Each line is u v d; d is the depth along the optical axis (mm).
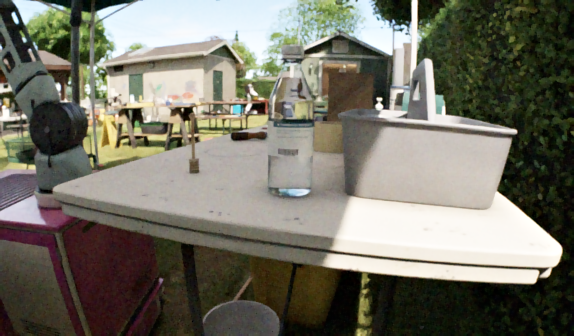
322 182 518
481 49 1444
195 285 592
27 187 808
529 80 860
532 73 817
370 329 1107
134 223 397
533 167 912
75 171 687
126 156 4444
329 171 596
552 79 736
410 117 611
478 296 1232
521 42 948
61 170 658
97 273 719
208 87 12461
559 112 725
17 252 580
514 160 989
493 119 1275
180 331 1097
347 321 1169
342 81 990
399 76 2927
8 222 561
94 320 678
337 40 9162
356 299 1323
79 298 629
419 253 299
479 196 384
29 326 642
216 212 375
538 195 797
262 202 415
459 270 295
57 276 595
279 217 365
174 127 8536
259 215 370
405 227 339
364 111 725
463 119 627
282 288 1130
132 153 4544
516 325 835
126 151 4634
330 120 1032
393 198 424
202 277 1489
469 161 374
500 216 366
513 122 1085
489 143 357
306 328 1158
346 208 399
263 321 958
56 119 632
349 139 421
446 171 388
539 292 724
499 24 1176
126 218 400
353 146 419
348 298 1351
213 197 430
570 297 590
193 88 12158
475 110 1471
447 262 294
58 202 656
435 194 403
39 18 12349
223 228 353
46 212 632
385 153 406
